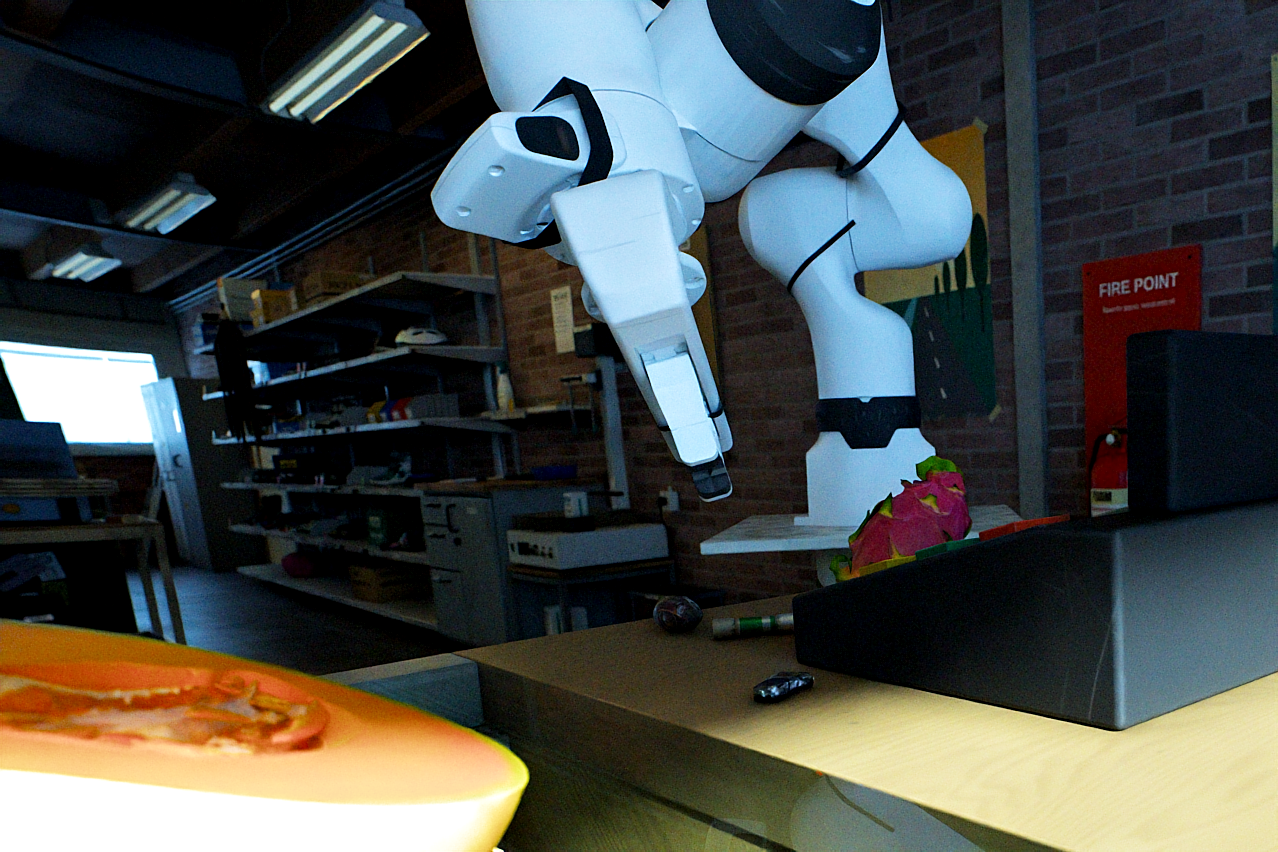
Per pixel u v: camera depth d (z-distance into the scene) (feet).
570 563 14.501
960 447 11.152
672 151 1.768
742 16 1.781
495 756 0.950
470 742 0.978
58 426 16.015
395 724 0.948
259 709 0.954
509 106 1.768
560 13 1.720
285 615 23.524
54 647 0.844
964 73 10.244
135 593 28.447
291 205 23.350
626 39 1.784
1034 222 9.867
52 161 23.571
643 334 1.539
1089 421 9.831
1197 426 1.565
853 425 3.805
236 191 24.769
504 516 15.675
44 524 15.871
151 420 35.046
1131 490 1.590
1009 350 10.450
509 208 1.672
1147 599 1.438
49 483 15.810
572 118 1.656
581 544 14.582
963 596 1.598
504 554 15.735
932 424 11.382
